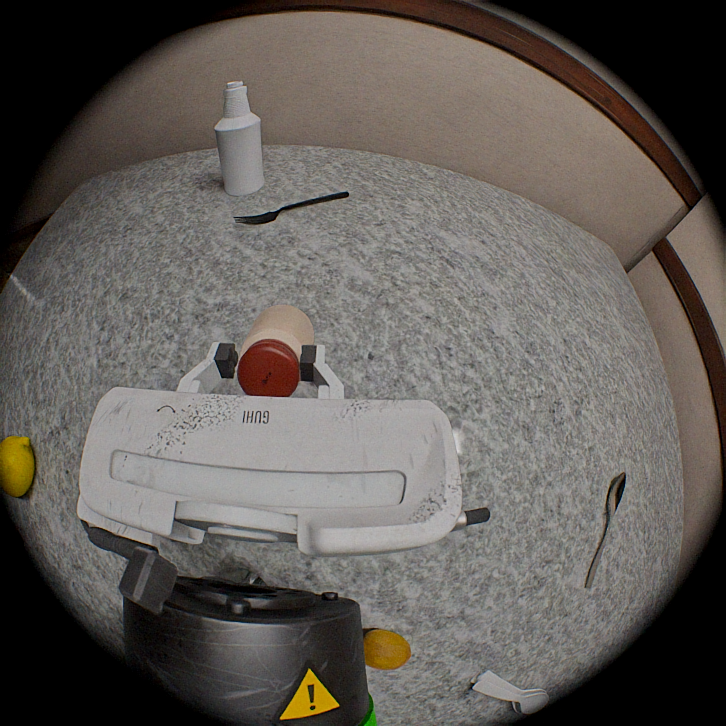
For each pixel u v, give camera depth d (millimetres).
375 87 427
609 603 211
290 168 467
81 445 209
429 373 325
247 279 338
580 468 306
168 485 92
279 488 103
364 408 132
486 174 626
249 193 412
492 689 144
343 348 320
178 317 300
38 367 221
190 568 193
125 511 76
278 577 210
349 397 298
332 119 519
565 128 404
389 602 214
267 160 476
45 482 168
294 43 300
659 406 400
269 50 309
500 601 221
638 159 363
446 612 213
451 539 251
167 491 90
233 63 322
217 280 330
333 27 266
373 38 296
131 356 268
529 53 240
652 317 652
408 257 398
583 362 386
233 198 406
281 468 106
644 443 348
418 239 420
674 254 494
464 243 440
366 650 163
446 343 346
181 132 481
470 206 505
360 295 354
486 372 339
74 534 159
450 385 323
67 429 209
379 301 354
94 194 390
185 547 202
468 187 547
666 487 317
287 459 109
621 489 291
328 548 80
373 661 154
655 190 416
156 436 103
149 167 445
